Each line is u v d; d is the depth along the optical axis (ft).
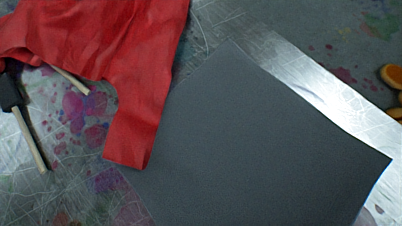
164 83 1.441
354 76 4.285
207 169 1.330
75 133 1.485
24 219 1.335
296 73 1.504
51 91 1.605
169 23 1.586
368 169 1.267
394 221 1.196
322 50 4.516
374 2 4.799
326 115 1.396
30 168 1.432
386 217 1.203
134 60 1.476
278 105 1.428
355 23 4.664
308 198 1.243
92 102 1.549
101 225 1.290
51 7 1.587
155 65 1.462
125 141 1.343
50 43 1.492
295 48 1.567
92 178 1.379
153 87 1.436
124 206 1.313
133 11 1.747
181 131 1.420
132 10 1.739
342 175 1.270
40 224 1.319
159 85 1.437
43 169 1.387
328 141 1.334
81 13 1.538
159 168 1.356
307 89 1.461
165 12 1.642
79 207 1.331
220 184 1.300
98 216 1.306
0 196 1.390
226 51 1.585
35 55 1.526
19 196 1.380
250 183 1.287
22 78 1.661
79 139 1.469
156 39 1.518
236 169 1.320
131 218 1.289
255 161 1.327
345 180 1.260
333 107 1.410
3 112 1.579
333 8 4.827
